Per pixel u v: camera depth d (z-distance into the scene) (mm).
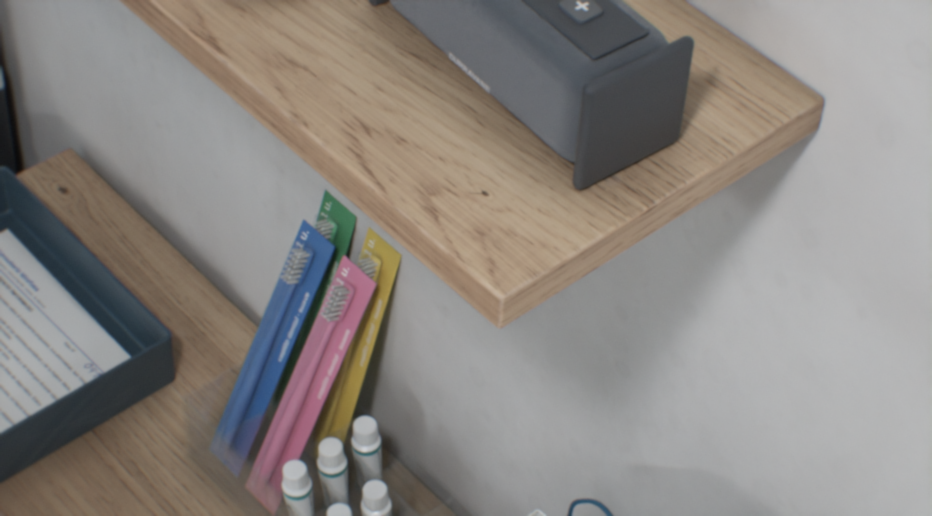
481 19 958
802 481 1186
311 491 1458
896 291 1040
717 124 991
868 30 965
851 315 1078
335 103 989
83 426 1568
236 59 1008
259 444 1579
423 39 1025
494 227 935
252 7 1037
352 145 969
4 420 1573
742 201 1105
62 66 1758
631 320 1247
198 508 1534
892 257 1030
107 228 1734
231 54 1011
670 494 1308
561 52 927
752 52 1031
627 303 1242
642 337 1247
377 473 1503
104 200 1757
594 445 1354
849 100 999
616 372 1289
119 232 1731
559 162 967
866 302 1063
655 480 1314
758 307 1139
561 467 1403
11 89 1881
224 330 1660
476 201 946
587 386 1325
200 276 1700
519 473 1455
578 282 1274
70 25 1702
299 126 977
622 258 1223
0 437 1504
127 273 1698
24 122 1894
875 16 956
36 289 1671
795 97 1008
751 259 1123
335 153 964
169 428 1586
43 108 1839
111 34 1645
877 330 1067
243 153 1558
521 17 943
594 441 1351
